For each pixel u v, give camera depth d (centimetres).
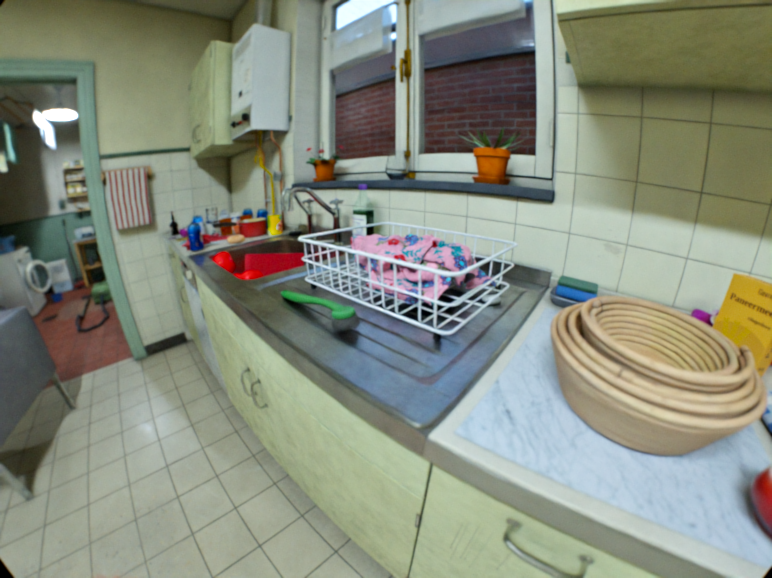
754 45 17.1
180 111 152.4
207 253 104.3
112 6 93.4
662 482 17.0
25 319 83.9
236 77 116.7
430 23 76.5
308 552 71.5
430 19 75.8
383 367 39.3
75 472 76.1
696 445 16.3
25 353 79.1
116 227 135.1
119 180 129.7
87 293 284.6
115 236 141.7
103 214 131.2
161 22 118.5
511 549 21.8
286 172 138.6
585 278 62.0
